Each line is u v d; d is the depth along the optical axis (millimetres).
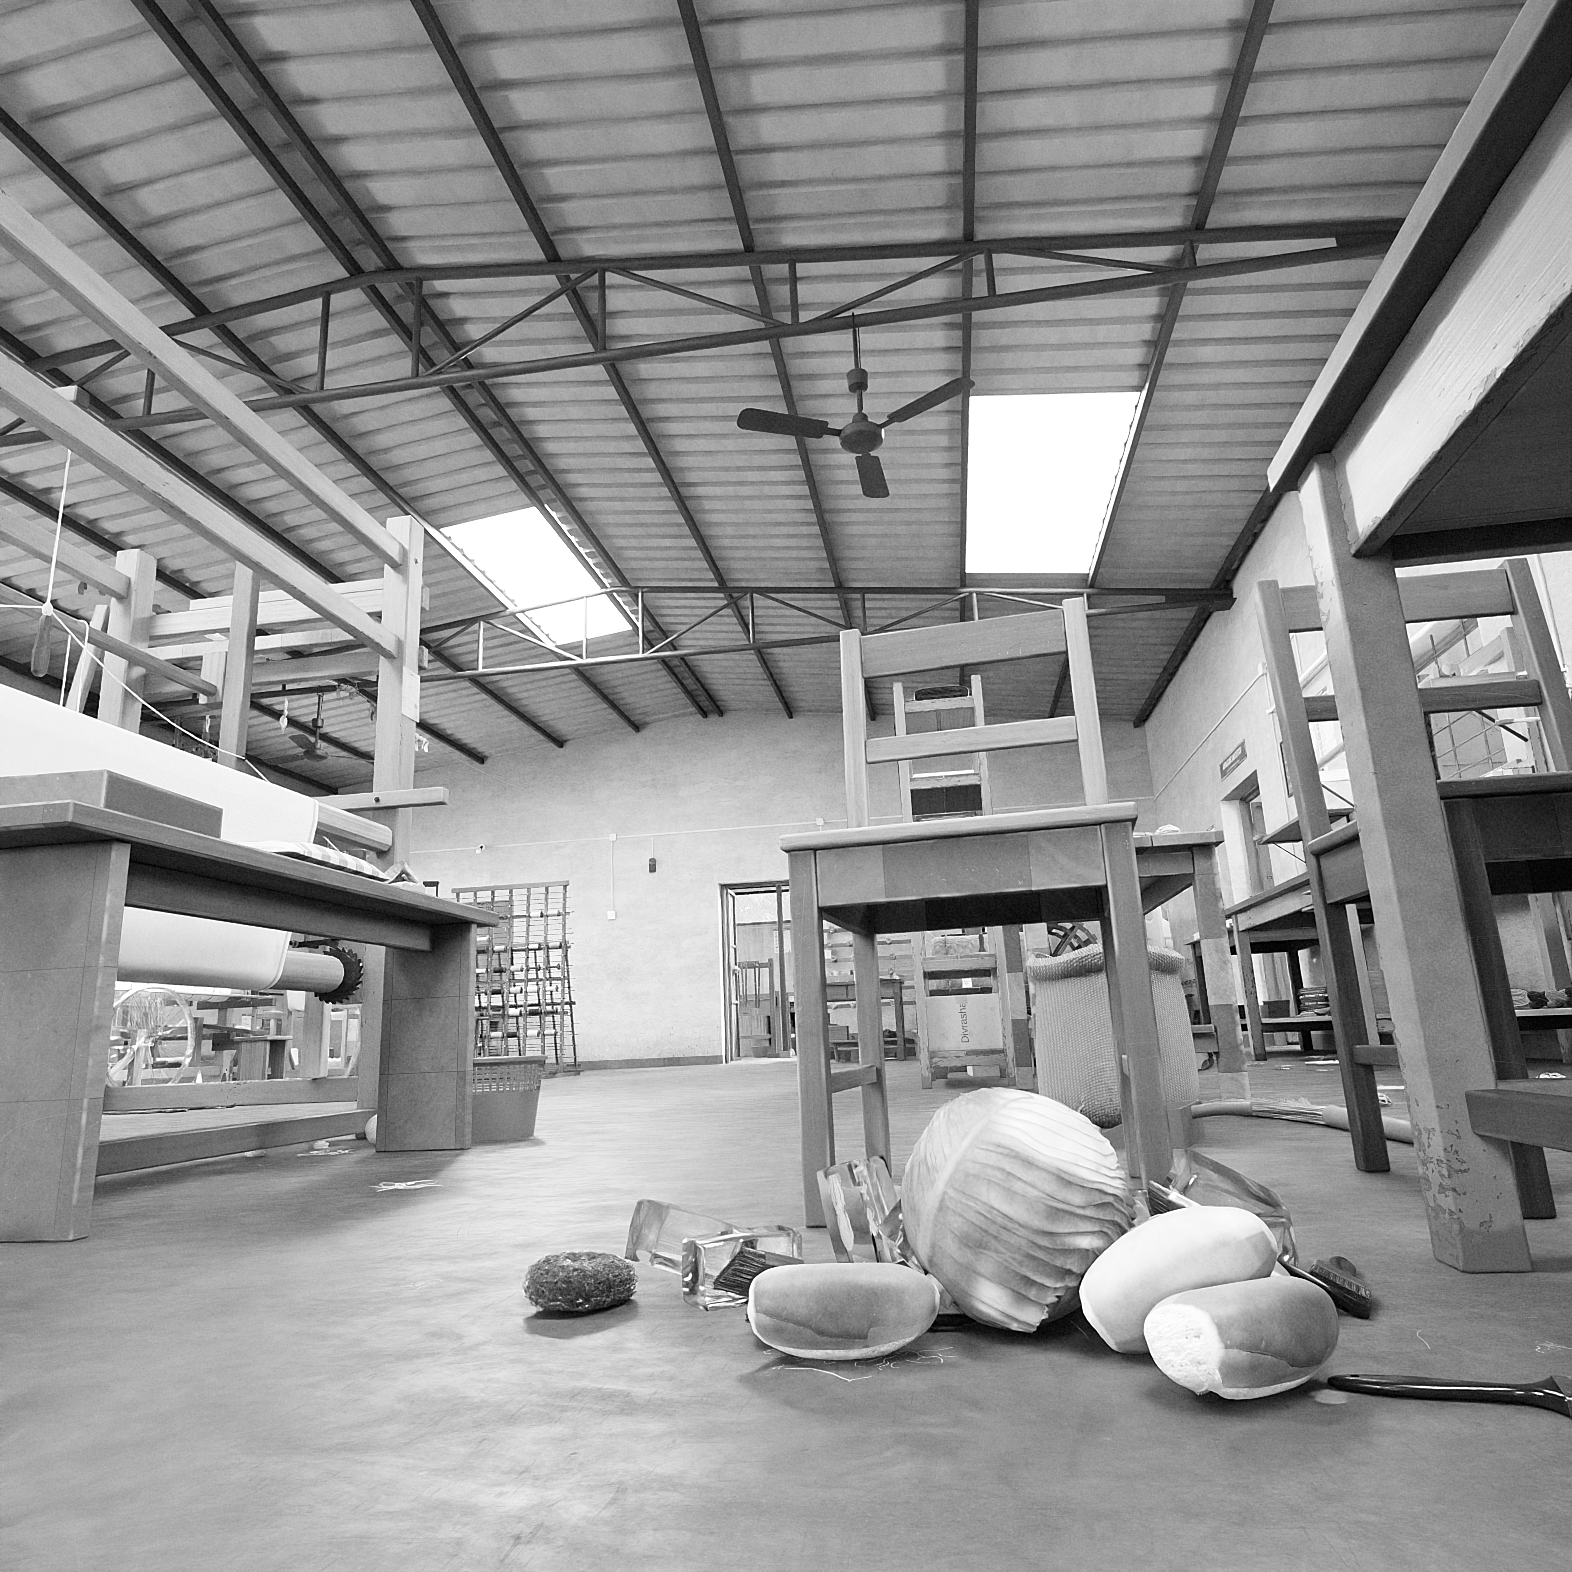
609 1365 696
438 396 6416
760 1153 1999
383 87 4301
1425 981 889
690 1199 1438
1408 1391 569
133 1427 617
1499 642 4337
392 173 4785
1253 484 6802
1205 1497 463
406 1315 858
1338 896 1447
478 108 4296
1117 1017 1496
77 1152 1340
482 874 12715
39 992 1400
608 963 12222
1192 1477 484
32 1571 443
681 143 4469
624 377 6151
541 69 4165
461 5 3921
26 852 1453
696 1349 724
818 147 4463
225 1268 1095
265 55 4228
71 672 9089
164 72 4267
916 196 4660
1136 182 4497
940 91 4166
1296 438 1000
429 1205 1496
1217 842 2783
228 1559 446
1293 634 6846
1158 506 7215
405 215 4999
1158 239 4643
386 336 5845
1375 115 4105
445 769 13112
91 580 3241
